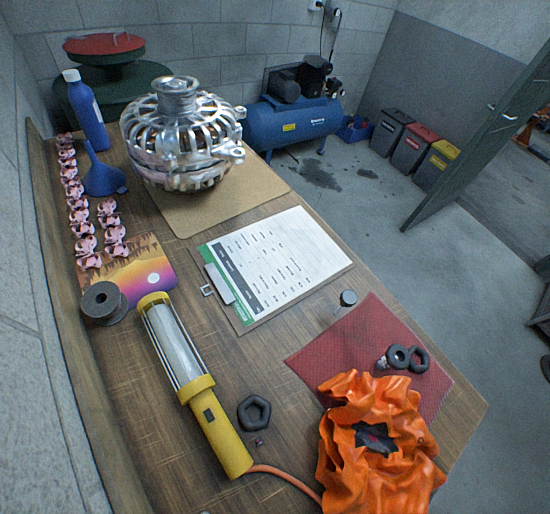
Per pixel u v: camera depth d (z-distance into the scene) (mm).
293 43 1761
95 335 412
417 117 2315
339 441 323
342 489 301
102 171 578
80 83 547
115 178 604
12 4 852
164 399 376
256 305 490
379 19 1992
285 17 1571
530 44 1428
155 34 1248
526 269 1977
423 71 2070
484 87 1758
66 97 895
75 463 230
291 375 428
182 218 585
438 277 1756
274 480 335
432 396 433
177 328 396
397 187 2317
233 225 598
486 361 1422
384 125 2386
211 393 359
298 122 1897
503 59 1582
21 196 414
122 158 687
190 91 460
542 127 4859
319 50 1933
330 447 339
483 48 1646
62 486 197
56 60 1077
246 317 473
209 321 462
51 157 653
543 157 3638
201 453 342
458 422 411
